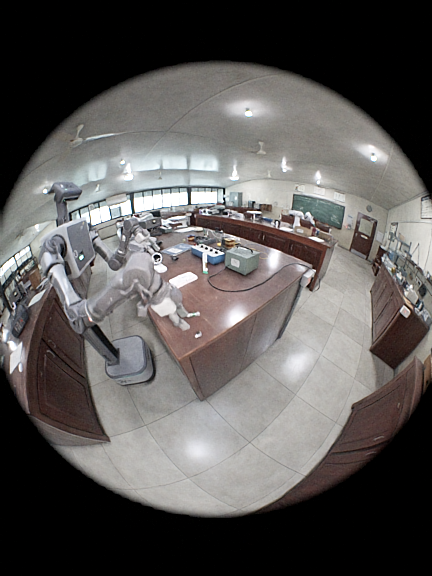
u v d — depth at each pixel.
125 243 0.706
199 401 0.962
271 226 2.492
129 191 5.773
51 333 0.587
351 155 1.001
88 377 0.907
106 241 5.752
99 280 2.544
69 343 0.843
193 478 0.326
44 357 0.369
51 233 0.279
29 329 0.321
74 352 0.865
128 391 0.933
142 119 0.782
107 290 0.276
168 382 1.088
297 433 0.626
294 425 0.701
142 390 0.976
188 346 0.484
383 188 1.247
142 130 1.128
